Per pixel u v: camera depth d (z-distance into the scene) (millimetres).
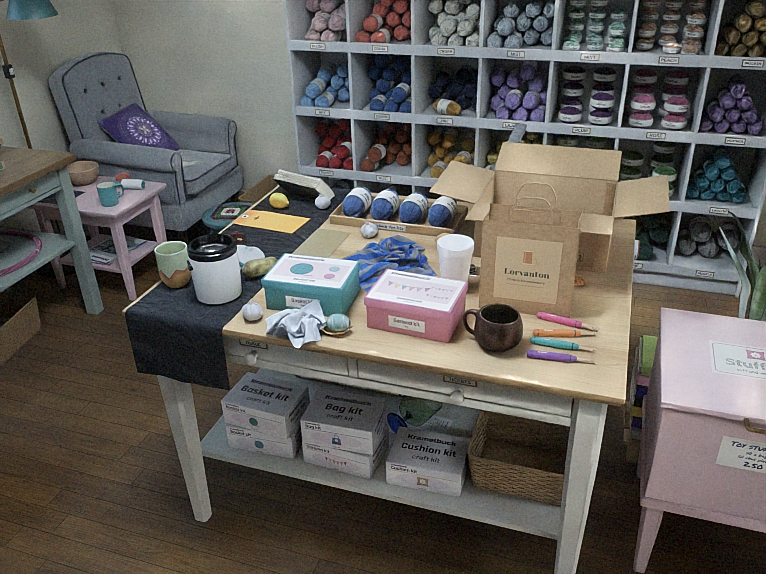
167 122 4018
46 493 2302
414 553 2055
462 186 1997
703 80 2900
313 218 2250
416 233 2127
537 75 3305
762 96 3144
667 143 3268
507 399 1566
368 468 1966
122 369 2894
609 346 1588
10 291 3463
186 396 1948
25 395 2760
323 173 3648
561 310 1684
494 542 2082
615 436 2465
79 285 3530
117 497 2278
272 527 2153
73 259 3147
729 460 1692
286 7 3294
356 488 1965
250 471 2364
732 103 2953
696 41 2993
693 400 1663
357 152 3568
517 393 1550
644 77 3151
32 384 2821
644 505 1831
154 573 2019
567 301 1668
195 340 1735
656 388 1918
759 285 2328
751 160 3286
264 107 3989
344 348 1609
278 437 2038
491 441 2101
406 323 1634
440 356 1572
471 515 1869
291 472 2023
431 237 2106
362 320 1712
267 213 2290
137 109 3923
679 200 3179
